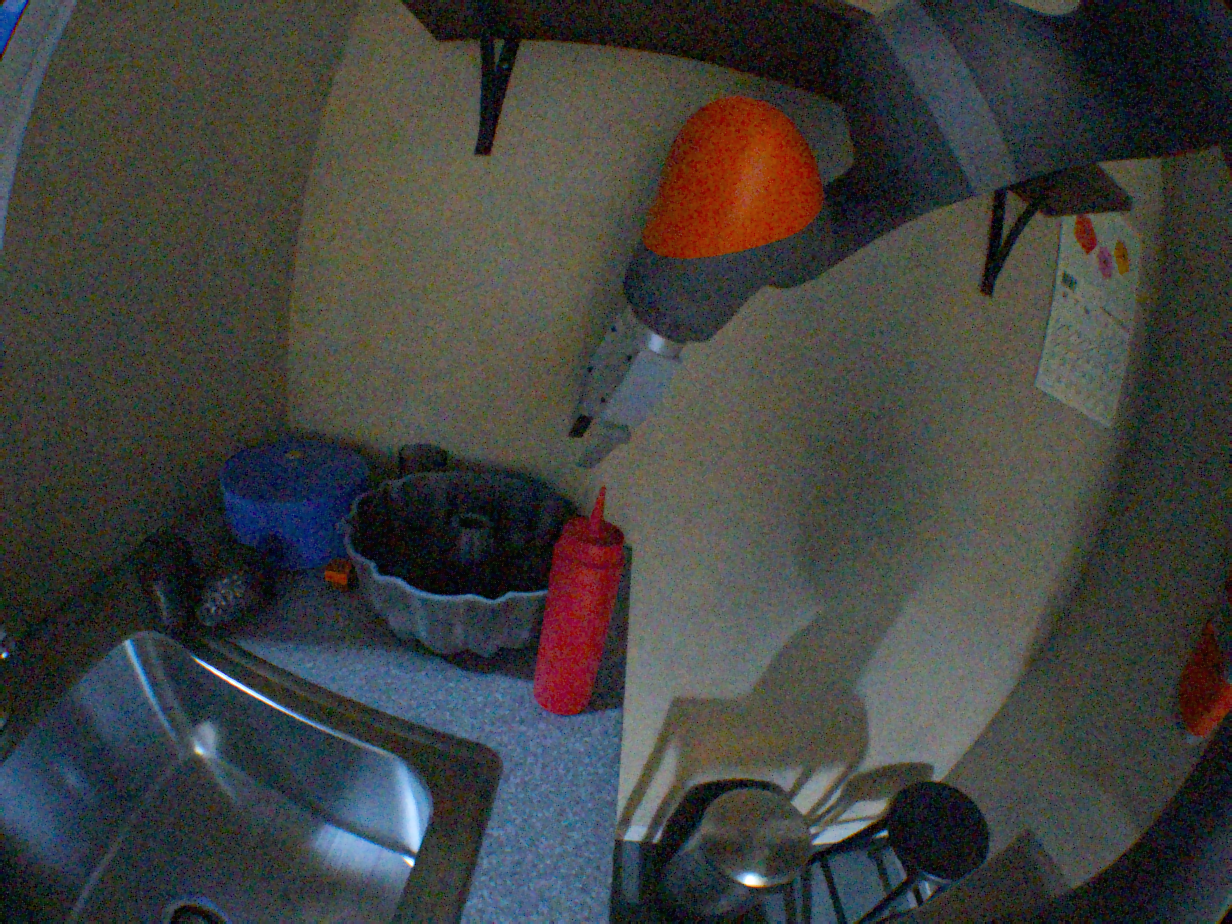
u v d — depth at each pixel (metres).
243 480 0.425
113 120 0.172
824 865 0.780
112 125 0.175
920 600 0.699
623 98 0.496
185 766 0.285
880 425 0.611
